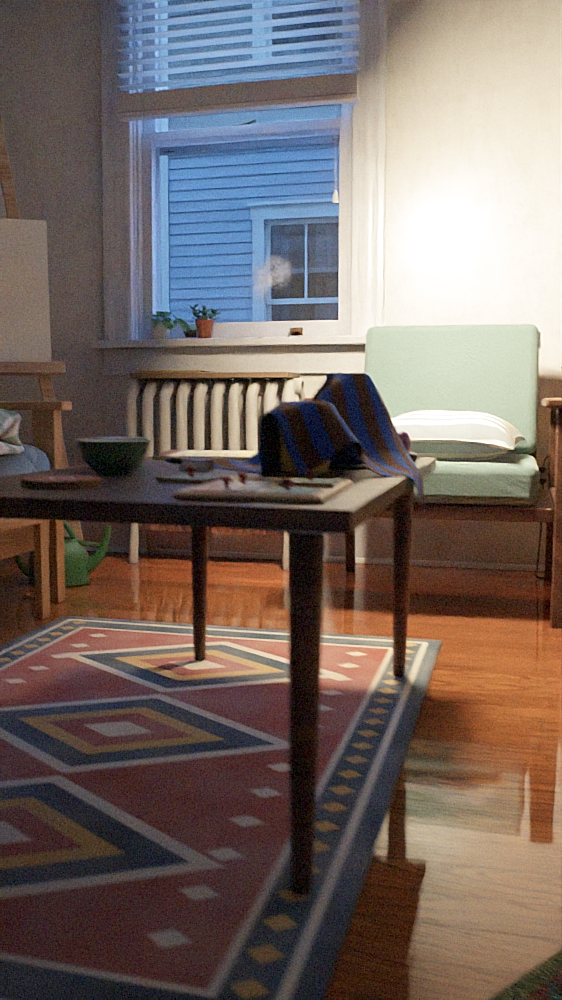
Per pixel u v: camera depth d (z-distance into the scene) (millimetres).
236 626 2333
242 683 1843
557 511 2286
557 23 2933
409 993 870
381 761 1439
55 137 3411
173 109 3205
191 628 2292
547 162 2987
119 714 1656
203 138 3328
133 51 3256
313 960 917
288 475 1329
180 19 3184
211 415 3114
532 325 2787
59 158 3416
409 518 1849
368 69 3082
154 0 3221
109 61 3309
